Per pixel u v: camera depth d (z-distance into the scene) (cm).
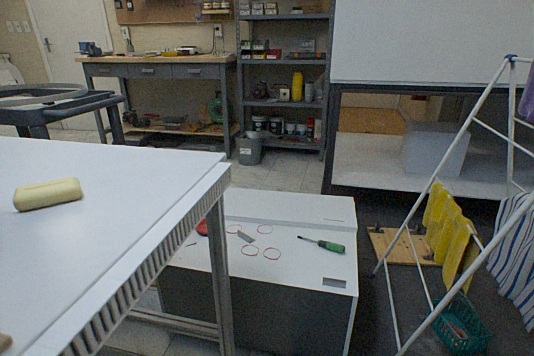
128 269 36.5
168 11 303.2
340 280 91.9
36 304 31.3
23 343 27.2
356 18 144.4
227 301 88.4
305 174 261.2
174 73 272.2
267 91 316.5
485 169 206.9
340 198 139.7
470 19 133.9
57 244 40.5
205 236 118.4
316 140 294.3
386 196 223.8
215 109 317.3
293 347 106.5
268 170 270.1
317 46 286.9
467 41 137.5
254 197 141.4
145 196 52.8
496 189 179.5
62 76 368.0
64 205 50.2
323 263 103.5
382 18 141.8
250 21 286.7
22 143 81.1
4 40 365.8
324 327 98.7
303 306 96.9
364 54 150.1
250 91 315.5
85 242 40.9
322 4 251.7
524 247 98.1
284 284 94.9
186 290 107.1
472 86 144.9
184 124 334.7
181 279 105.3
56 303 31.4
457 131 188.9
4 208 49.4
